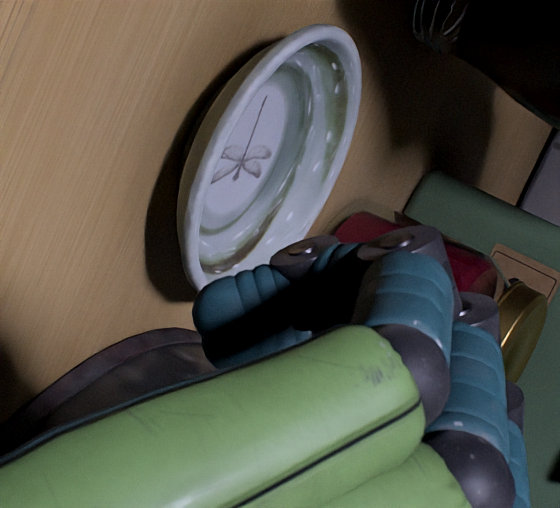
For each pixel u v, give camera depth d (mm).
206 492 153
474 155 667
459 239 594
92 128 360
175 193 416
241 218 444
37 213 356
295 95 436
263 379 162
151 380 418
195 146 386
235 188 432
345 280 210
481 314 219
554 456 569
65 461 151
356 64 432
